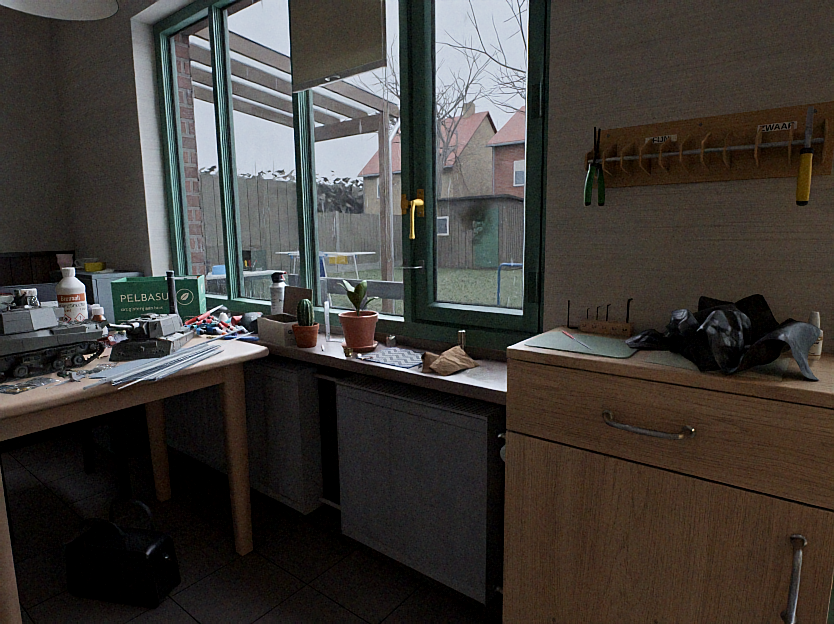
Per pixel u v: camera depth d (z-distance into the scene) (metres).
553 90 1.154
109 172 2.644
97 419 2.026
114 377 1.304
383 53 1.549
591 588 0.935
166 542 1.551
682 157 0.937
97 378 1.323
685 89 0.993
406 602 1.525
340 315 1.591
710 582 0.805
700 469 0.793
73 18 1.598
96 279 2.360
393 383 1.561
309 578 1.637
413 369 1.383
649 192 1.058
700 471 0.793
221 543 1.828
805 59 0.874
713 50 0.956
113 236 2.715
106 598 1.527
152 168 2.462
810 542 0.715
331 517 1.858
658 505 0.840
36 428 1.238
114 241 2.715
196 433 2.215
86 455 2.349
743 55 0.928
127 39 2.345
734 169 0.951
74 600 1.540
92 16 1.597
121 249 2.673
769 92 0.912
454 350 1.423
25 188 2.871
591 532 0.920
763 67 0.912
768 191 0.932
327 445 1.817
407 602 1.525
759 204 0.944
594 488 0.906
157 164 2.479
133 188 2.498
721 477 0.776
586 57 1.100
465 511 1.346
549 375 0.932
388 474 1.513
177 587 1.598
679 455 0.810
